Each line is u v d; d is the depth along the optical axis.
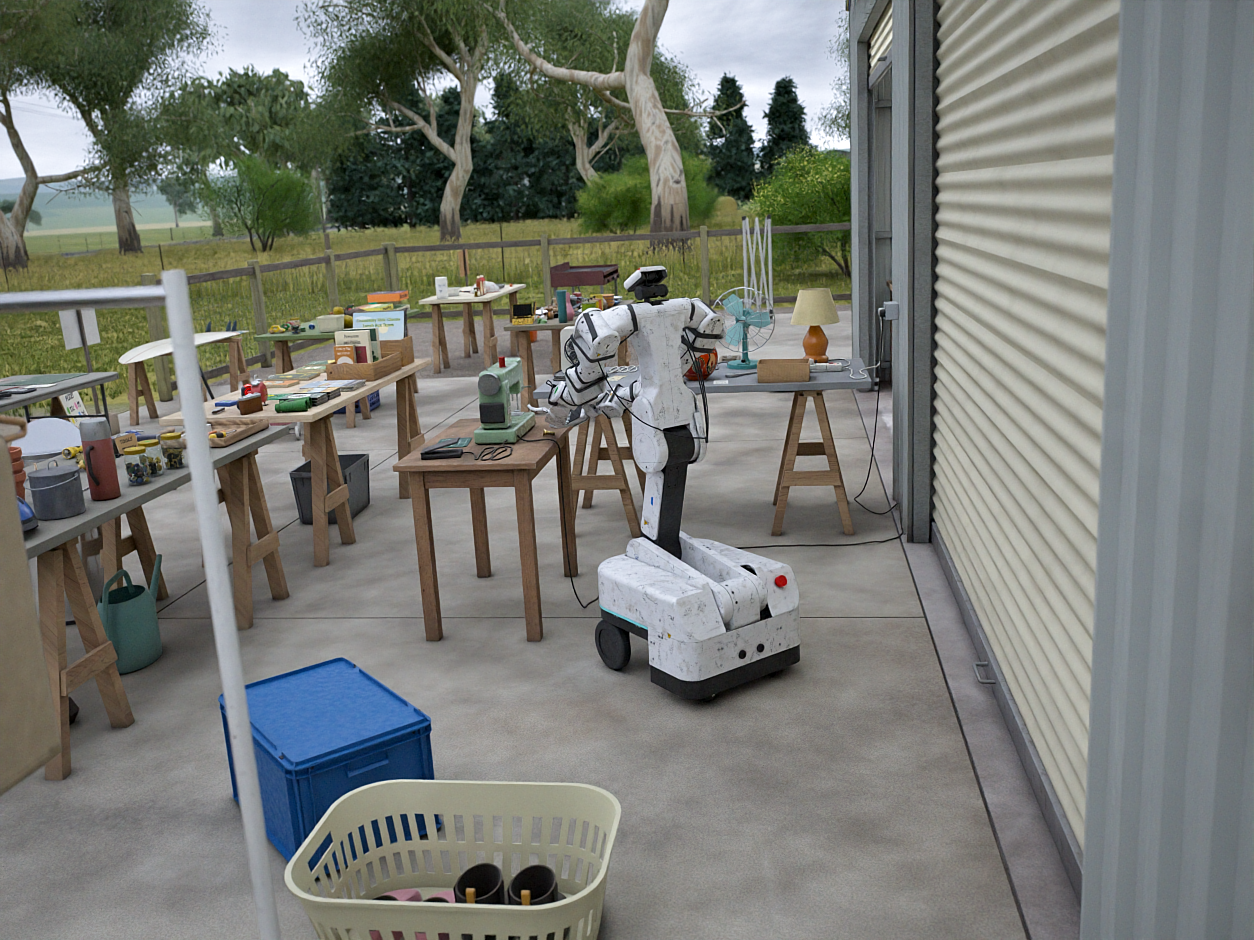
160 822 3.186
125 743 3.687
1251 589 1.346
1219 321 1.442
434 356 11.646
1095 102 2.340
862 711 3.613
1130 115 1.763
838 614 4.446
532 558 4.267
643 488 6.125
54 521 3.520
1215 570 1.475
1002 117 3.431
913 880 2.722
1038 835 2.878
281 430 4.858
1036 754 3.101
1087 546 2.514
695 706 3.717
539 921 2.277
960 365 4.298
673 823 3.030
